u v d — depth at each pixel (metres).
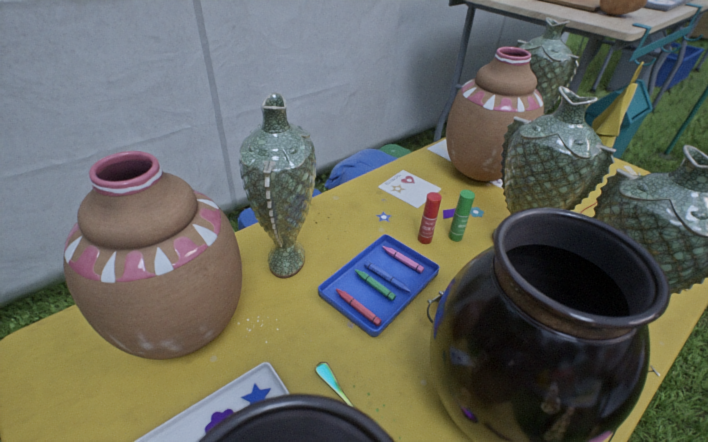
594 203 0.821
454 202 0.804
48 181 0.955
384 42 1.432
